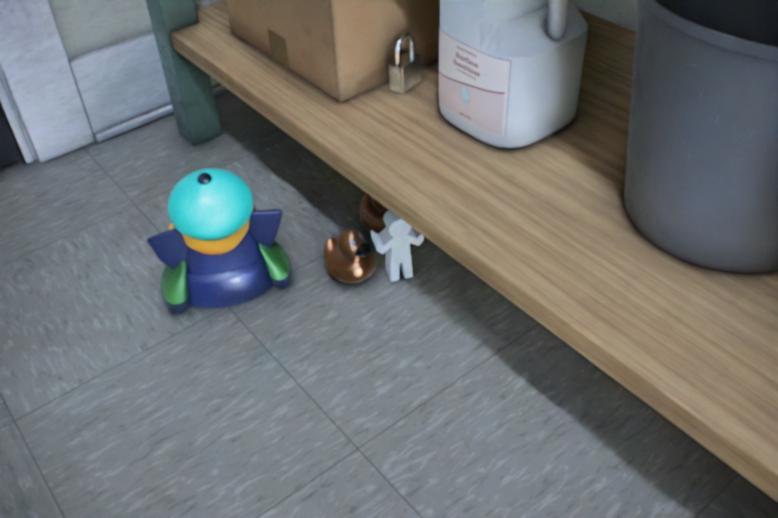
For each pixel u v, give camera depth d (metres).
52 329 1.041
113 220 1.216
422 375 0.961
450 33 0.900
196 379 0.968
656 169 0.739
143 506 0.835
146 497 0.844
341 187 1.261
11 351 1.013
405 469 0.861
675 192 0.731
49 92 1.286
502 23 0.853
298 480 0.854
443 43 0.922
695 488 0.829
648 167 0.751
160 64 1.395
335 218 1.201
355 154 0.943
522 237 0.816
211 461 0.876
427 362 0.976
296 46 1.061
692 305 0.733
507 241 0.812
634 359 0.686
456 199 0.869
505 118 0.905
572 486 0.837
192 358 0.994
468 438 0.889
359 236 1.056
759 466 0.605
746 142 0.649
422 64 1.099
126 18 1.327
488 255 0.797
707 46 0.614
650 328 0.713
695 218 0.733
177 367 0.983
